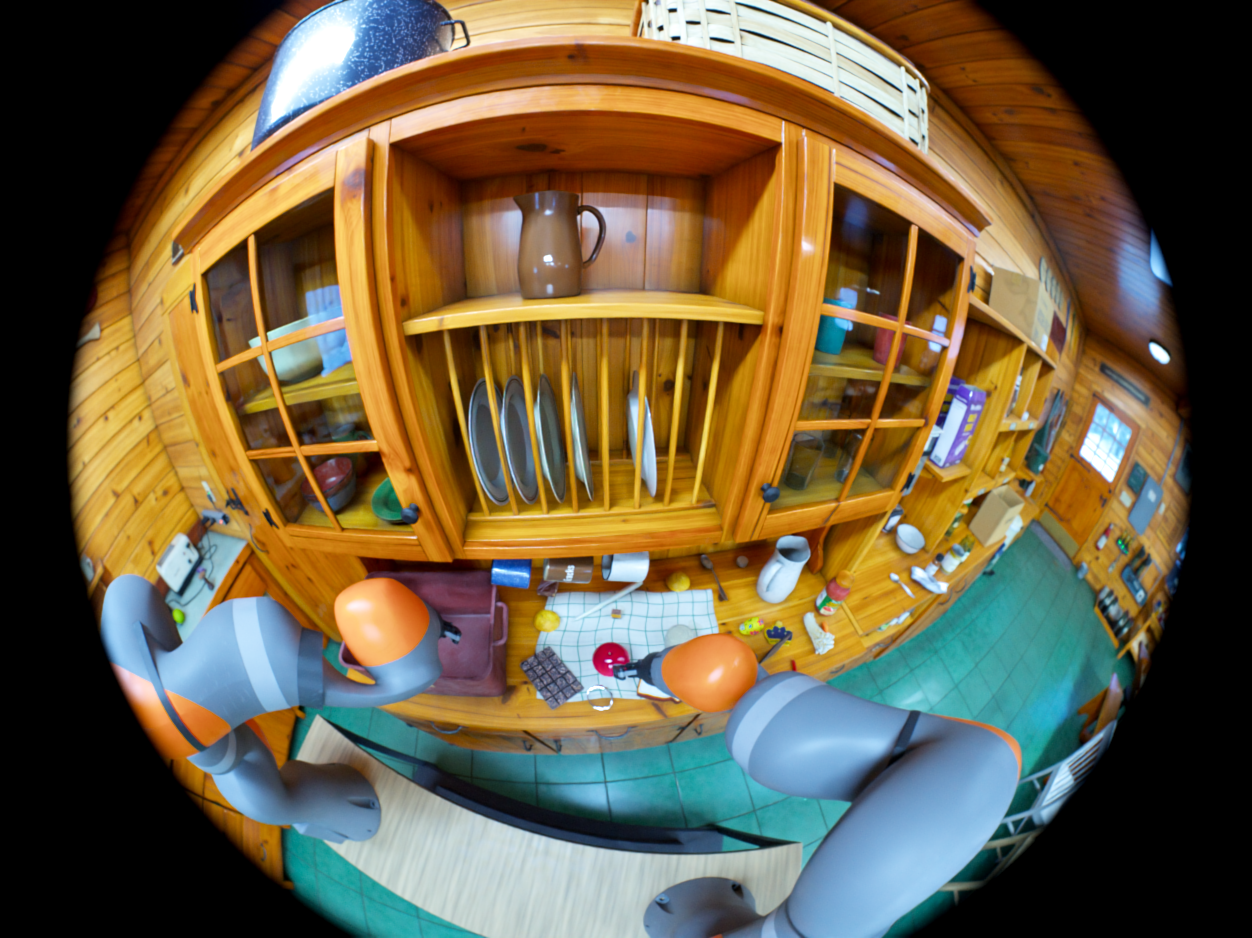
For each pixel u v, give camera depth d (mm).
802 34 138
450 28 153
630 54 166
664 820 753
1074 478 1341
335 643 1228
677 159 391
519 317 353
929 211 273
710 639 411
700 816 758
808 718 201
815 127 232
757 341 427
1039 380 712
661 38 185
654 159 399
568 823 661
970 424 708
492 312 343
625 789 895
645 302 378
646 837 619
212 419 483
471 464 500
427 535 453
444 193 379
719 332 447
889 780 85
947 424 744
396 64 134
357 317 274
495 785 834
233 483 620
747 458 486
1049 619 884
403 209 278
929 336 394
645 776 955
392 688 244
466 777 833
